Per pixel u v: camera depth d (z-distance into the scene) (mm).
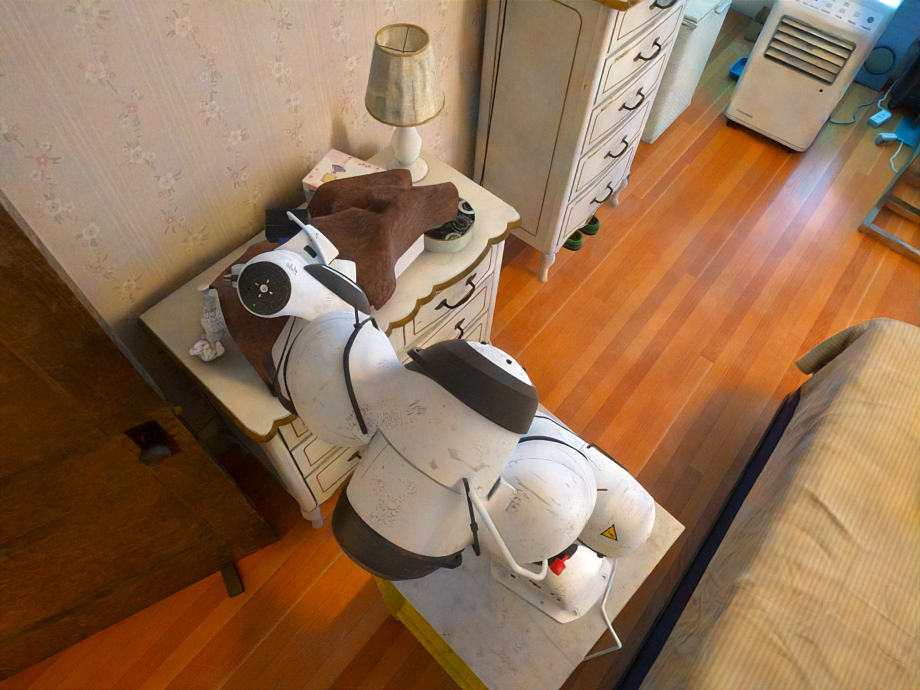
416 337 1557
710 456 2046
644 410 2129
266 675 1655
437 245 1435
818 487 1297
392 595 1357
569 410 2118
